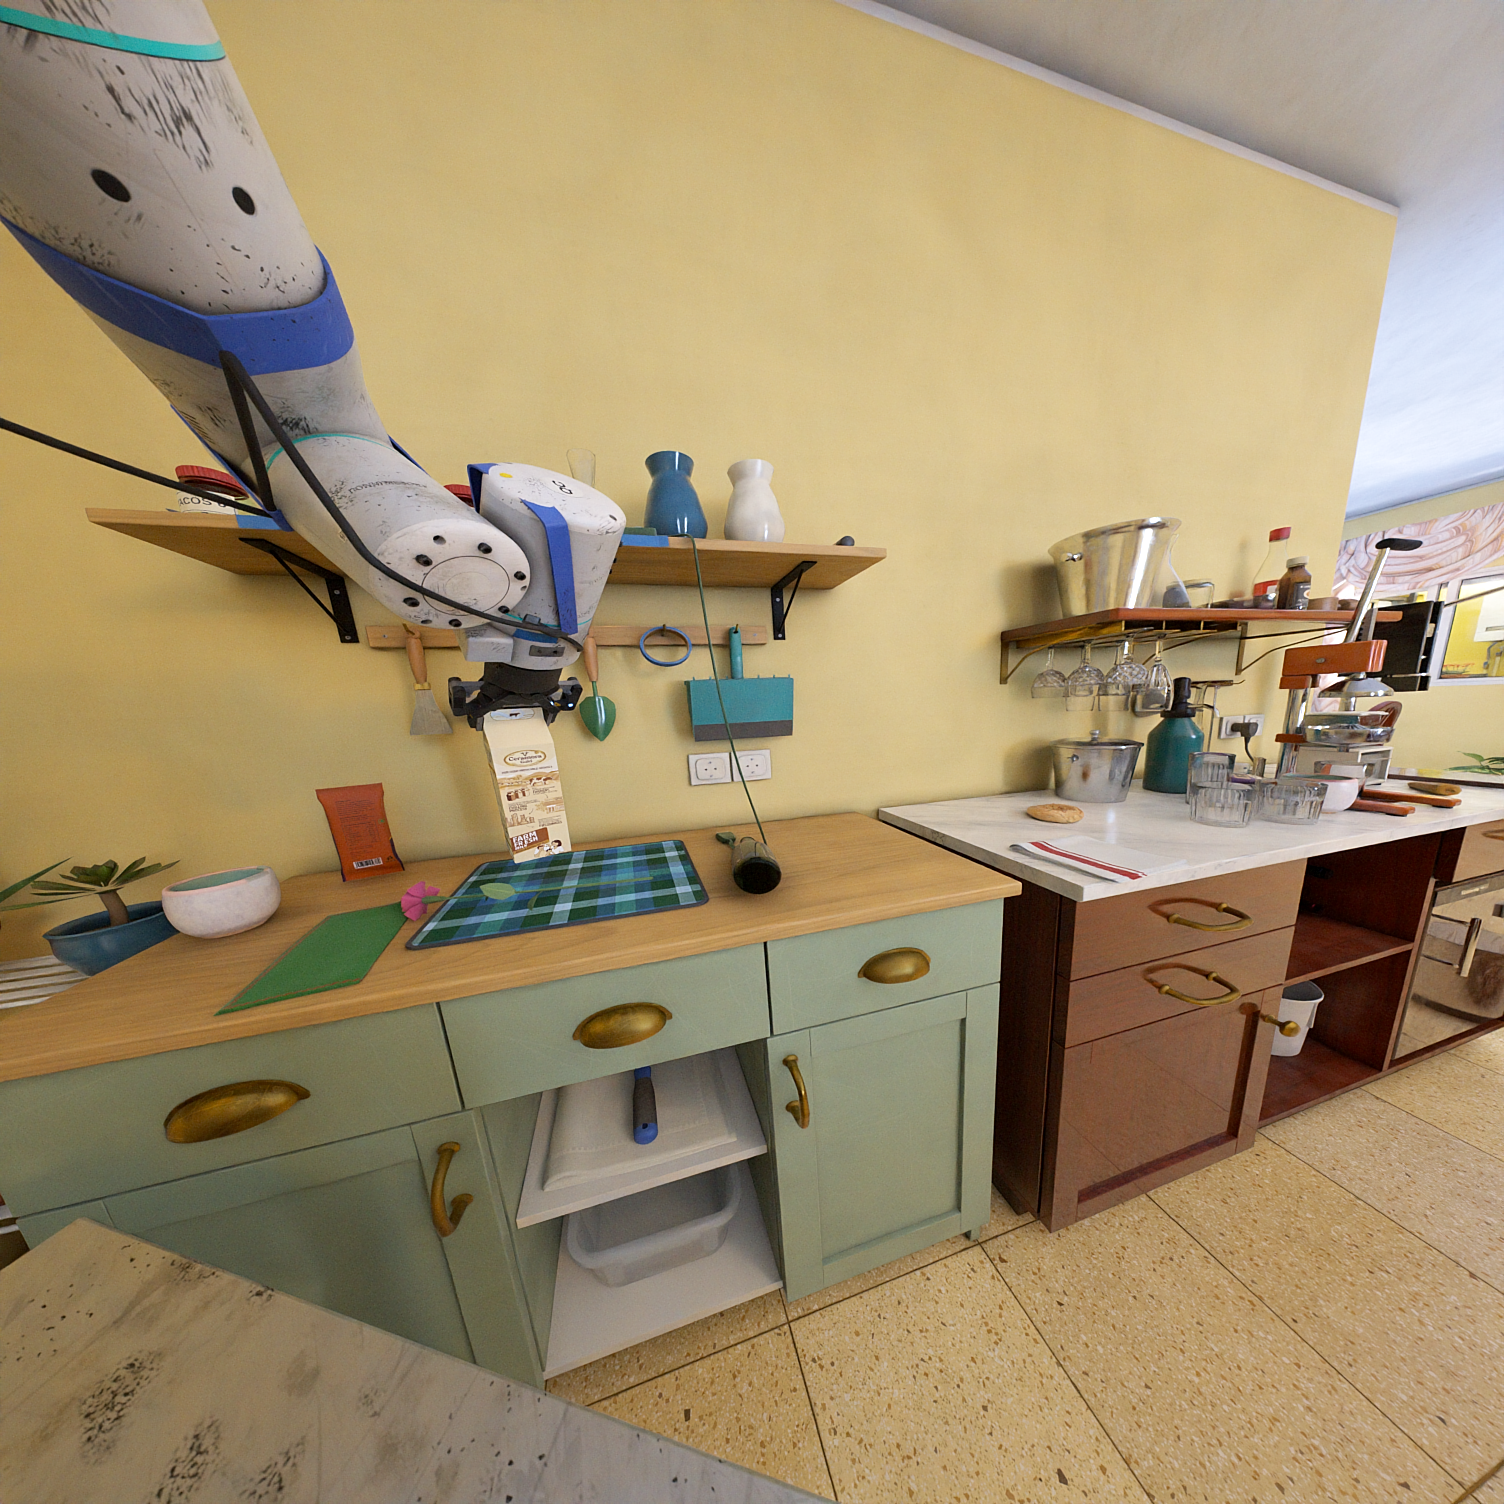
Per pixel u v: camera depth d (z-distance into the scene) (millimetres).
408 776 747
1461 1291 636
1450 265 1244
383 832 680
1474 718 2793
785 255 758
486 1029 436
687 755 864
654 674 822
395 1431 164
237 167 167
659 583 787
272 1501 150
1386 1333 598
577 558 326
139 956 479
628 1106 655
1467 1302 624
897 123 767
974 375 881
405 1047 419
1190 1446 517
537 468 322
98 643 621
